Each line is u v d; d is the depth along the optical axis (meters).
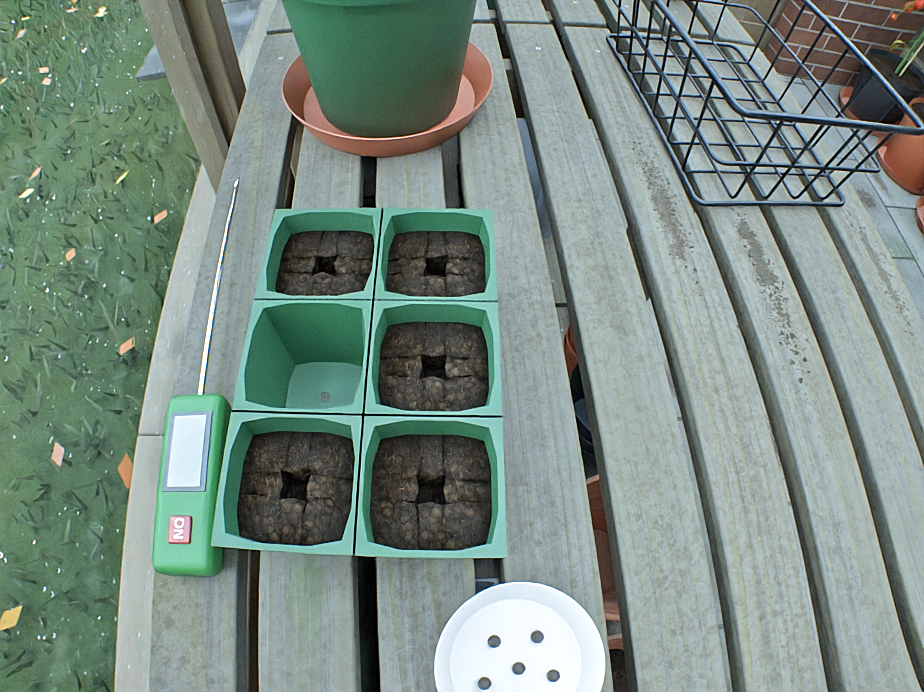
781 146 0.412
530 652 0.233
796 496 0.282
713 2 0.453
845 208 0.388
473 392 0.259
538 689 0.224
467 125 0.410
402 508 0.230
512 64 0.480
